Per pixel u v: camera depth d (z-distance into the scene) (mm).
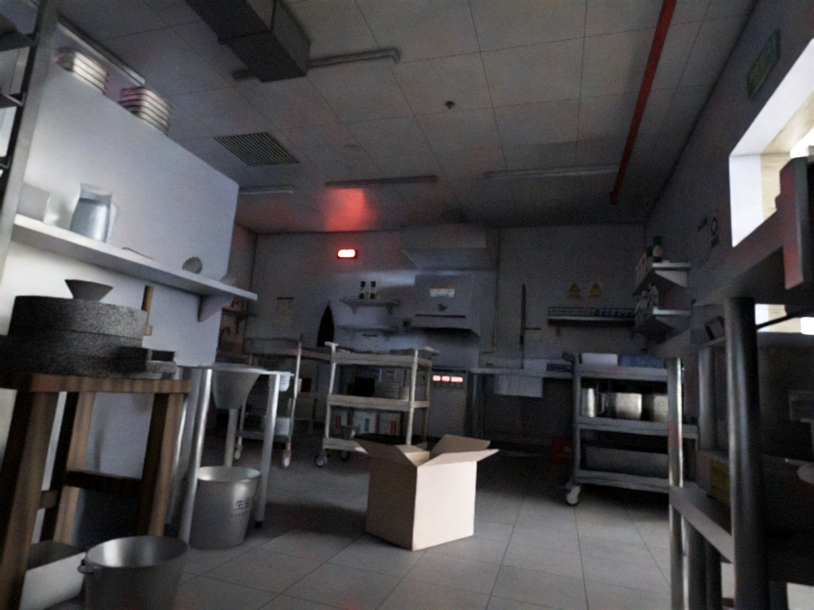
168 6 2758
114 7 2796
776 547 700
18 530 1056
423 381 5152
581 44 2820
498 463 4471
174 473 1988
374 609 1408
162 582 1136
